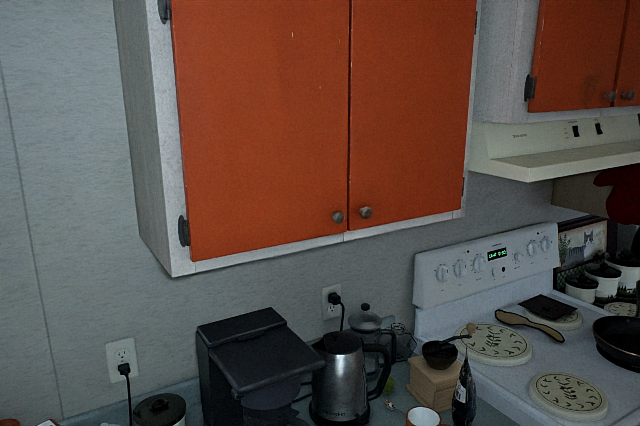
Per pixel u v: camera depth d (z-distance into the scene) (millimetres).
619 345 1638
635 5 1323
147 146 970
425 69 1135
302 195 1044
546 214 2062
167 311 1288
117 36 1064
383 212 1172
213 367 1087
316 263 1502
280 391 997
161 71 857
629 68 1379
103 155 1118
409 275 1724
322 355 1262
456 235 1802
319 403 1284
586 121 1525
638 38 1367
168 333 1305
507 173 1254
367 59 1047
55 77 1034
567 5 1181
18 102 1011
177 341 1324
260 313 1190
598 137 1547
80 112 1074
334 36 993
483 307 1873
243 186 968
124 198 1164
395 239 1649
